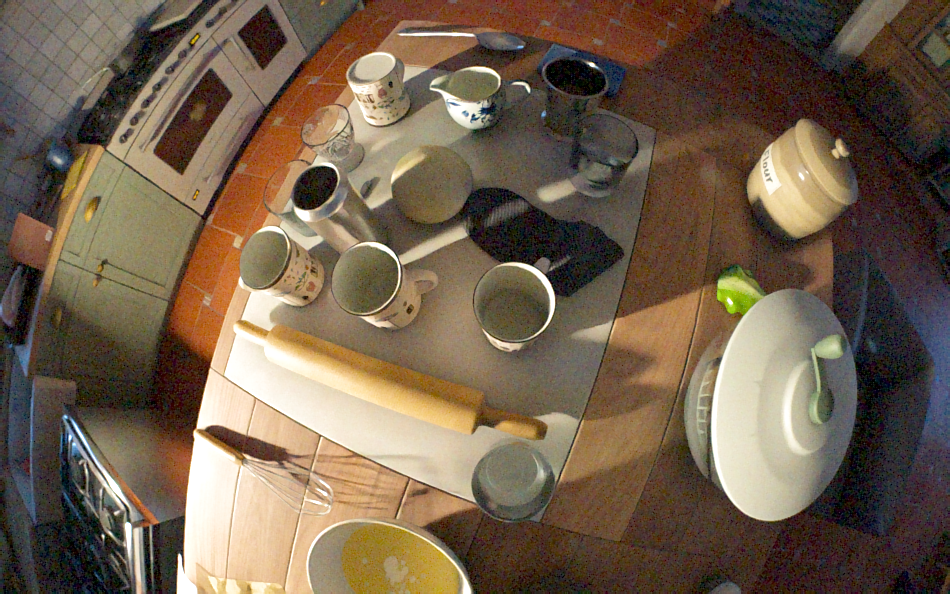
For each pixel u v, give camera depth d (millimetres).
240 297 508
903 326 637
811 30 1817
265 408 476
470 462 456
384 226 514
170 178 1156
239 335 463
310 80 1710
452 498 448
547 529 435
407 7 1802
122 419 779
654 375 464
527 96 480
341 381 431
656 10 1751
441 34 573
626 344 473
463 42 579
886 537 1041
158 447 816
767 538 404
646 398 459
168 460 796
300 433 469
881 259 1383
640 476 442
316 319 495
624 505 436
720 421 302
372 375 428
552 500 442
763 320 313
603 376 467
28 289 563
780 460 275
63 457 512
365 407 472
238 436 470
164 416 1036
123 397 1157
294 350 437
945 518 925
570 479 446
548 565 425
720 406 305
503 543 434
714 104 539
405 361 481
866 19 948
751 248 488
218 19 917
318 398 476
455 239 506
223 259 1528
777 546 1167
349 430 468
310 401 476
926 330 1267
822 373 260
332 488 454
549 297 391
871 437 730
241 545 437
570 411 461
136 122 806
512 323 477
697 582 402
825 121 1574
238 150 1602
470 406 418
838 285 763
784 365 292
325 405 474
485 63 565
